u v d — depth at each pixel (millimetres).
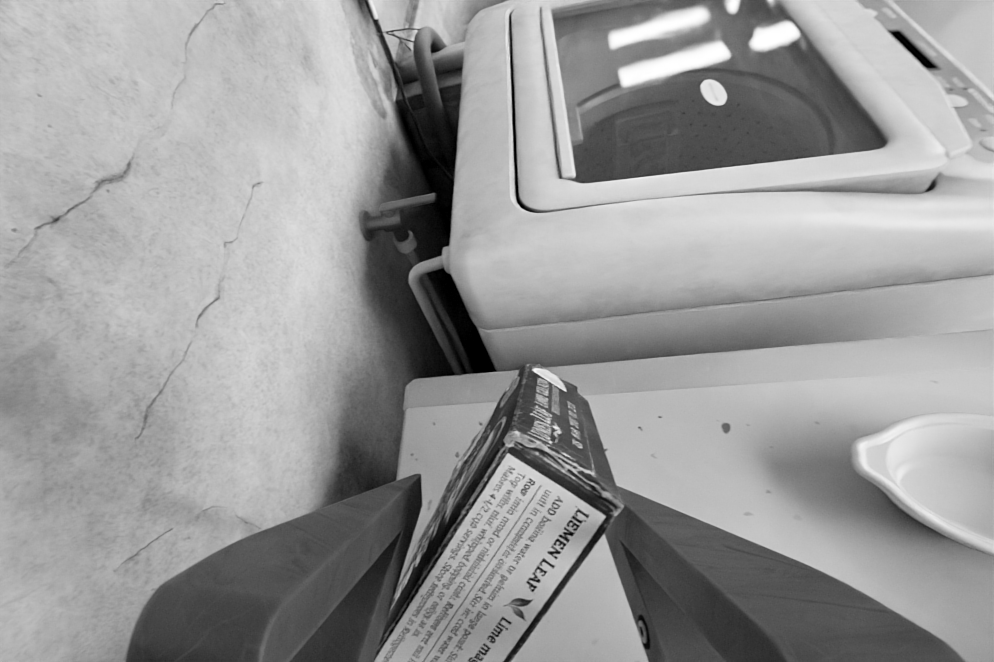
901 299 475
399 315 834
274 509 459
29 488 266
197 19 442
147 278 356
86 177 321
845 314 500
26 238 281
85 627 285
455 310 1204
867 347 383
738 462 365
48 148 299
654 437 394
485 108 611
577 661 326
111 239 332
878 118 448
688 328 540
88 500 296
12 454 260
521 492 104
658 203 440
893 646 56
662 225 430
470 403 463
